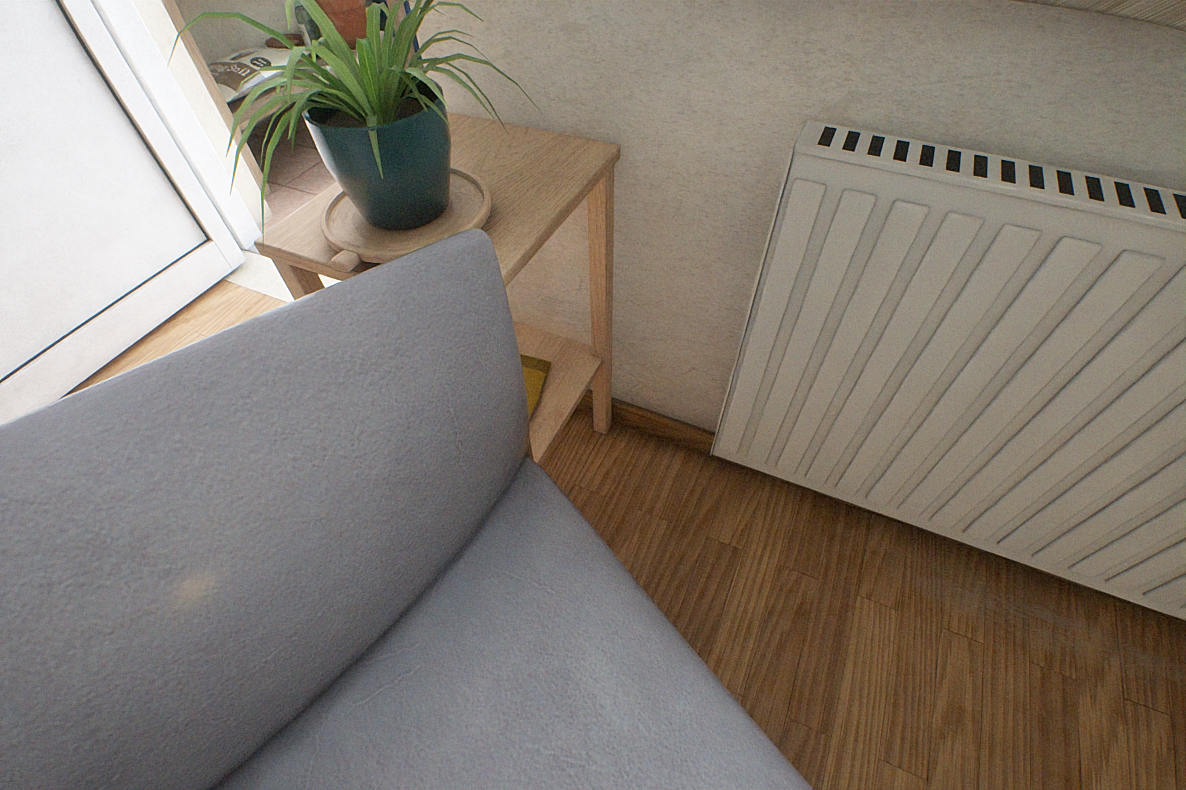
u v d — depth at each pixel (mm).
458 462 442
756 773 424
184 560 313
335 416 359
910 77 546
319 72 481
